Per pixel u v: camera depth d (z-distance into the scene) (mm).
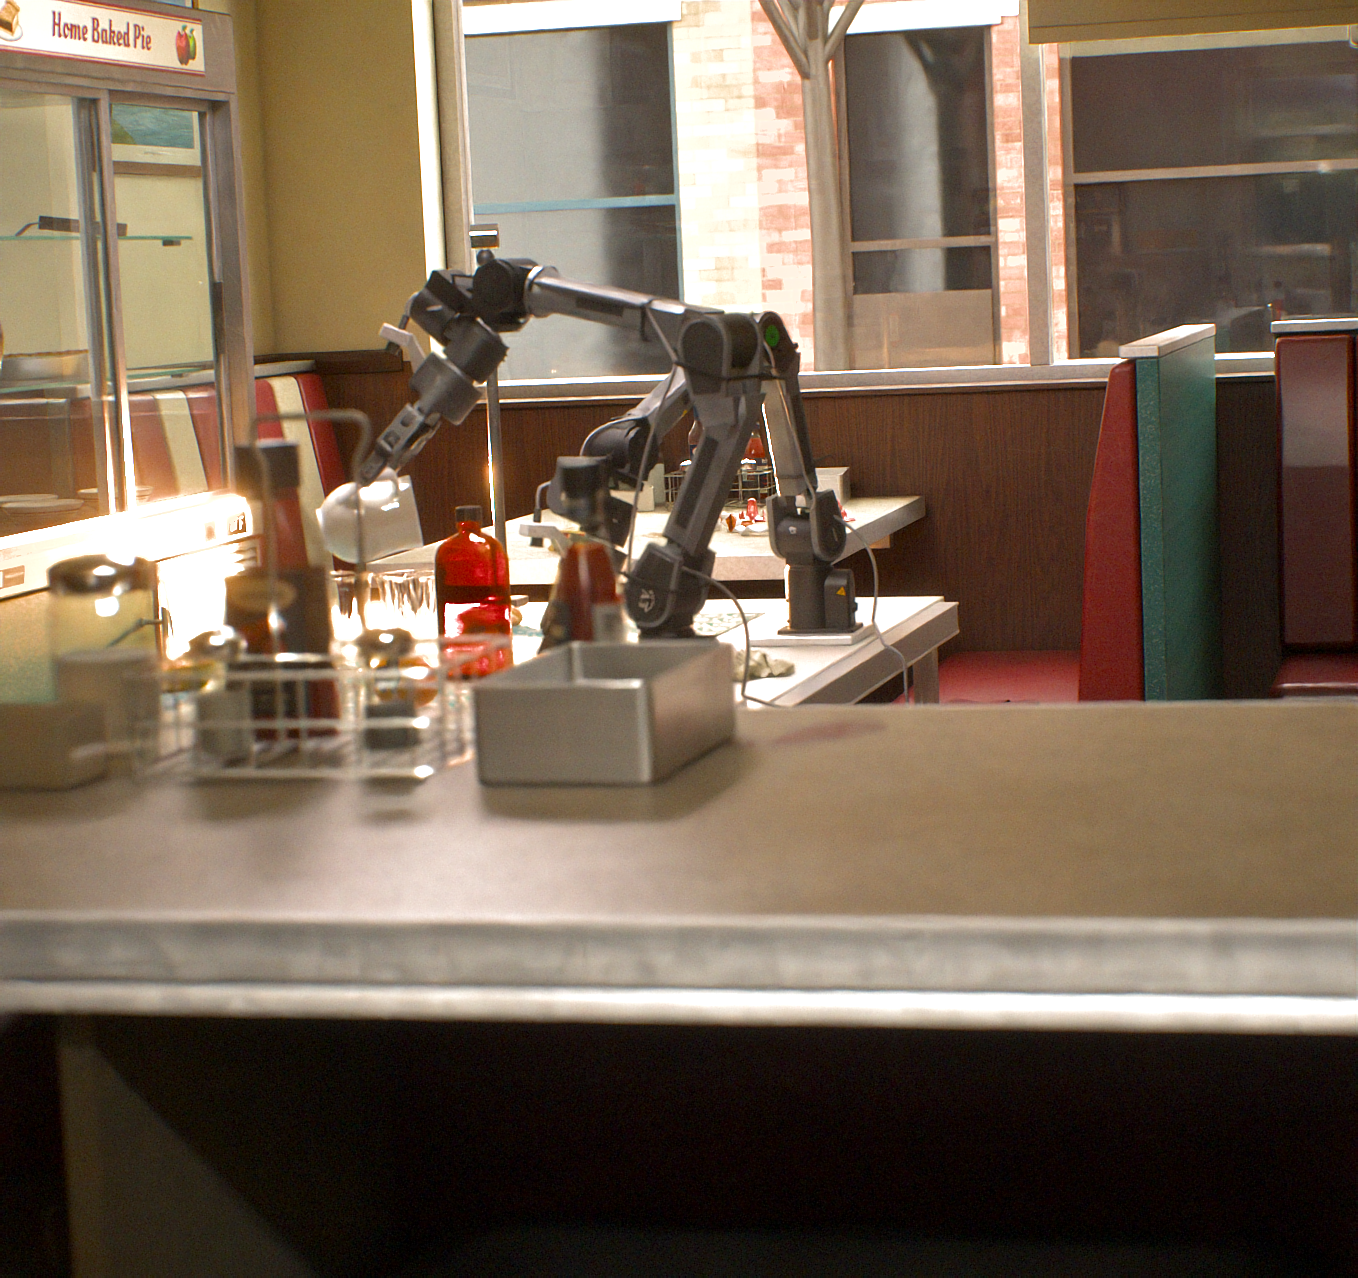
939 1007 1379
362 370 6151
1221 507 5782
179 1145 1623
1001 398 5857
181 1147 1626
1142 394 4661
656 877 1506
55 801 1817
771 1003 1397
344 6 6078
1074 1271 1811
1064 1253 1813
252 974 1458
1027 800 1671
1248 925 1340
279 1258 1757
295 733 1946
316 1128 1816
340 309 6158
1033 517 5870
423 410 3406
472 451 6127
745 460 5772
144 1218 1579
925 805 1670
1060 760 1798
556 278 3369
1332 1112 1798
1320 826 1559
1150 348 4646
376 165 6103
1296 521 5586
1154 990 1354
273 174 6157
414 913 1447
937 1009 1379
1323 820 1574
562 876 1519
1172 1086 1819
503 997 1429
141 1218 1576
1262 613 5788
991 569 5903
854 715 2014
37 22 4020
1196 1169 1822
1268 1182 1812
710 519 3310
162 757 1920
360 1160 1887
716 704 1901
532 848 1598
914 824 1616
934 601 4396
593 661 1973
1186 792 1673
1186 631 5037
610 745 1776
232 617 1952
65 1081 1528
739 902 1438
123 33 4280
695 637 3342
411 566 4955
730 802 1708
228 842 1656
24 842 1684
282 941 1454
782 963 1394
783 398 3875
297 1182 1786
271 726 1841
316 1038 1818
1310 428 5580
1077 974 1362
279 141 6146
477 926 1427
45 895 1532
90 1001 1481
